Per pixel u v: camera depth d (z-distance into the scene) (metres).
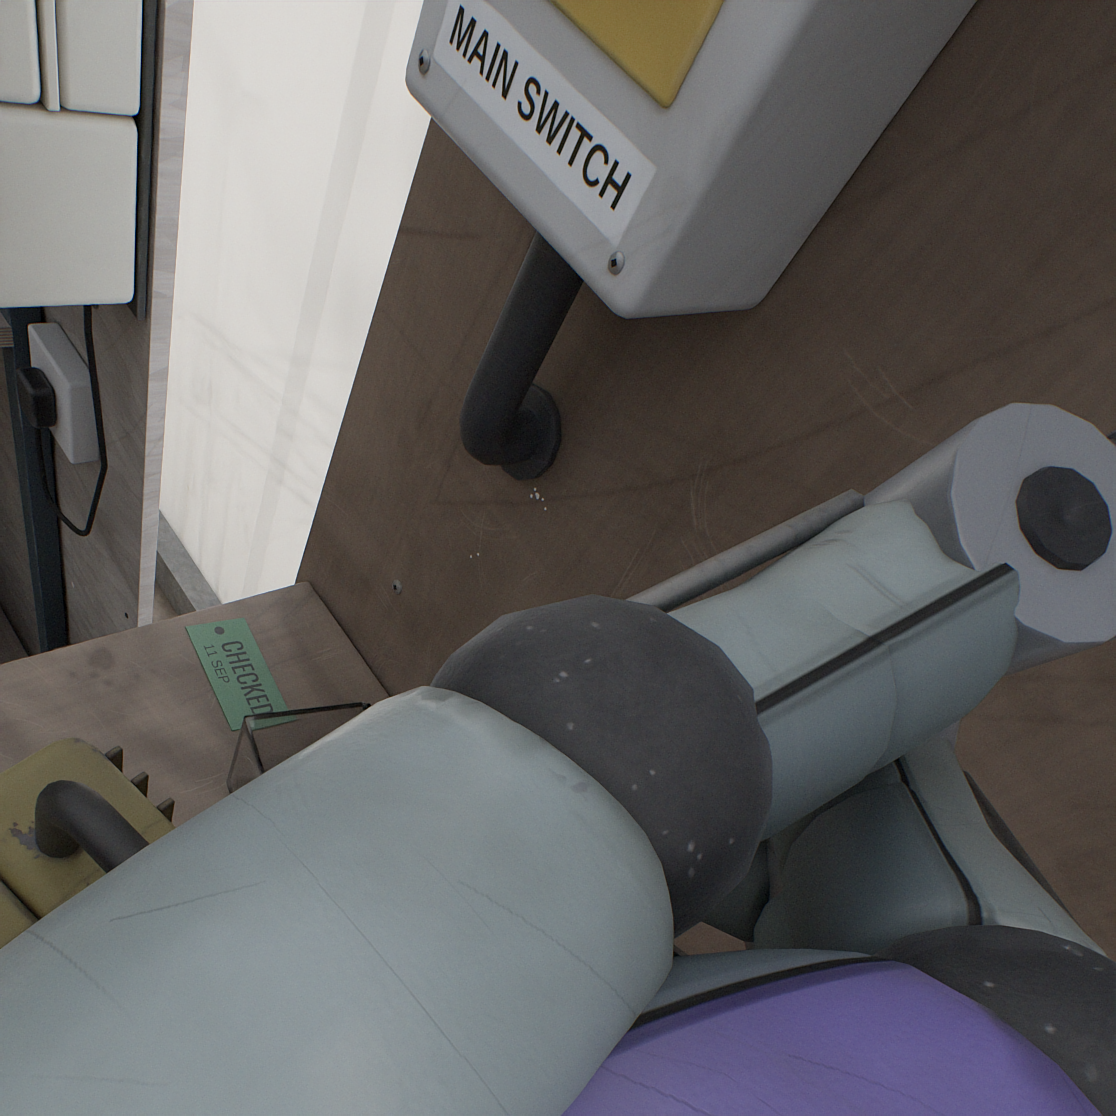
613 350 0.323
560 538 0.383
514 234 0.338
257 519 1.311
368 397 0.455
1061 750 0.254
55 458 0.832
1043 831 0.267
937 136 0.221
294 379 1.074
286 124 0.898
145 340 0.565
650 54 0.194
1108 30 0.190
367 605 0.539
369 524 0.501
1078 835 0.259
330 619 0.568
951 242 0.227
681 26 0.187
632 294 0.225
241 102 0.943
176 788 0.462
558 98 0.219
